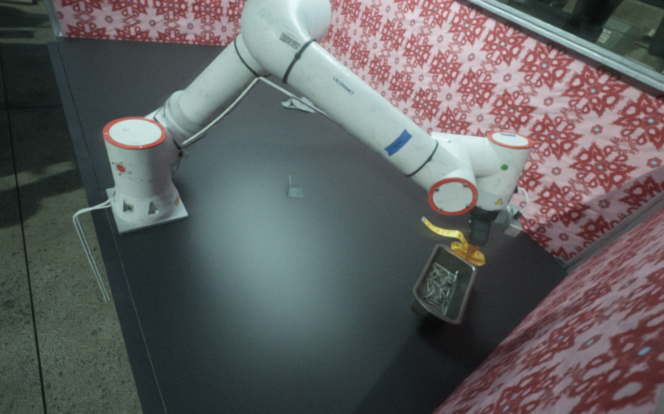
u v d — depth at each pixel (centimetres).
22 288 140.1
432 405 65.5
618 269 56.8
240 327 66.0
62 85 107.0
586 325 40.8
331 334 70.4
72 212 173.1
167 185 75.7
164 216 77.7
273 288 74.5
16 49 266.0
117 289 64.9
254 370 61.0
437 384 68.9
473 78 122.2
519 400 34.3
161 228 77.7
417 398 65.6
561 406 25.9
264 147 113.1
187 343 61.1
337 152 123.9
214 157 101.8
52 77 252.5
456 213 54.6
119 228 73.1
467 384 64.2
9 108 215.9
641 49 882.0
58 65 114.6
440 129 138.6
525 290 97.6
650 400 18.5
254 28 45.7
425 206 114.5
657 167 88.1
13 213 163.5
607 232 98.2
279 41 45.0
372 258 89.7
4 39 271.5
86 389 121.6
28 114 216.4
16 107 218.0
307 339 68.1
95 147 90.7
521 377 41.3
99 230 73.1
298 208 95.8
